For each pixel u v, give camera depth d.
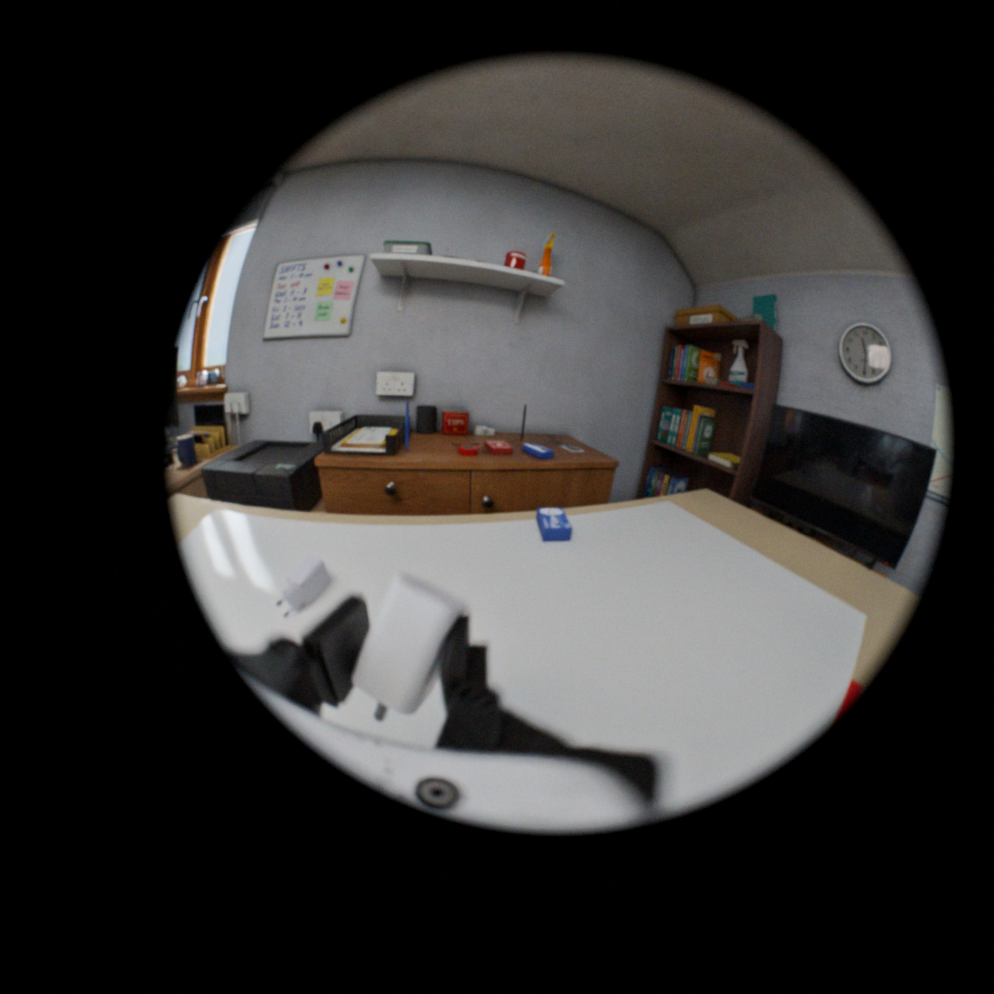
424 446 0.747
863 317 0.491
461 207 0.758
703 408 1.180
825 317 0.666
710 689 0.158
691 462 1.424
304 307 0.609
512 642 0.223
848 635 0.150
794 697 0.108
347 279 0.662
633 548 0.434
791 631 0.205
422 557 0.329
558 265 1.001
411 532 0.381
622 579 0.349
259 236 0.361
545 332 1.066
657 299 1.251
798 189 0.388
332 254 0.601
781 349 0.895
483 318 0.948
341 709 0.086
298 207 0.416
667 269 1.229
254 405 0.596
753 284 0.980
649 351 1.310
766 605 0.268
